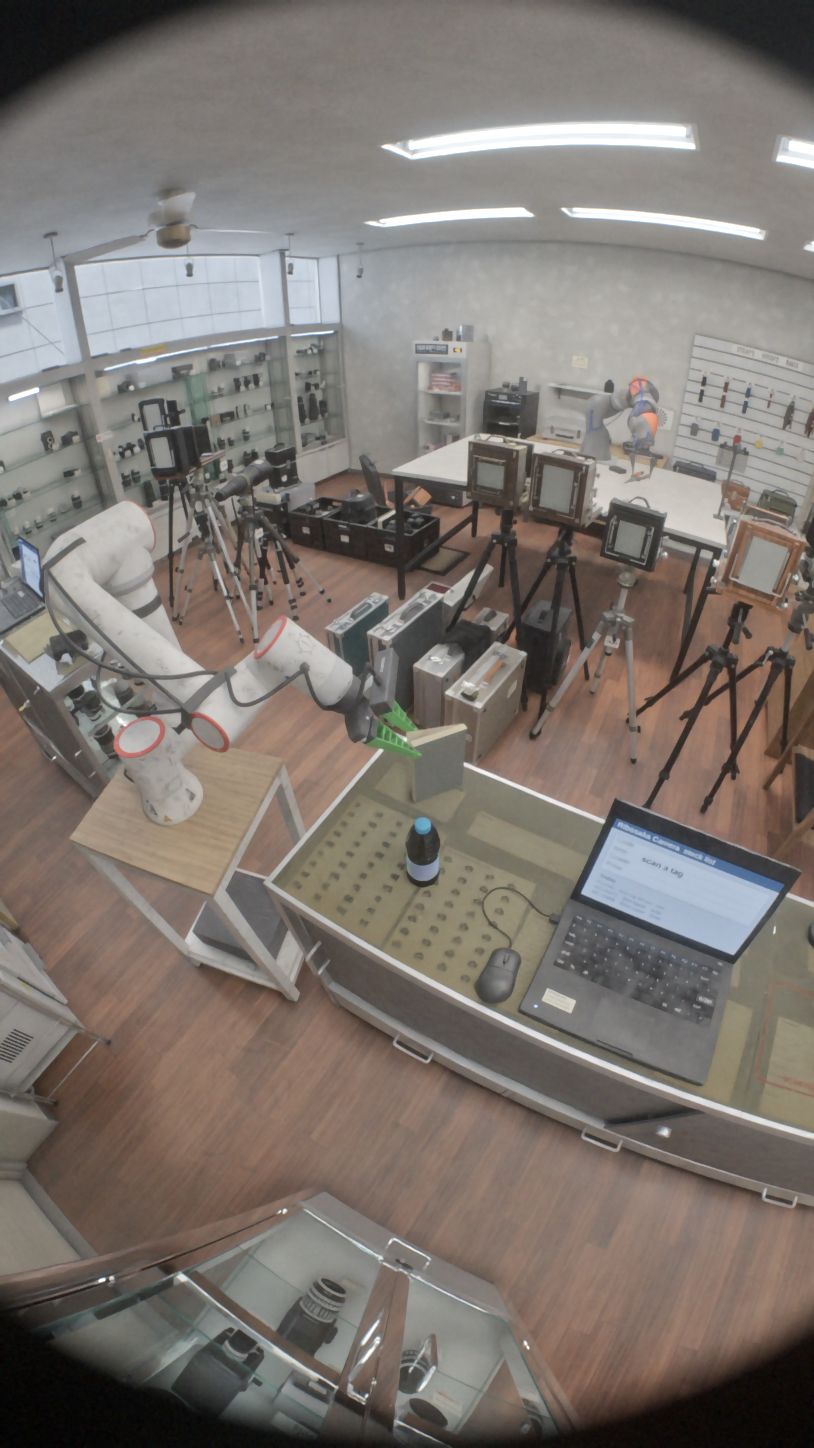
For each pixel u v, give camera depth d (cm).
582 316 341.0
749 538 135.0
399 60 70.3
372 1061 133.9
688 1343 61.4
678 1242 85.2
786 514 328.6
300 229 270.0
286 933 151.4
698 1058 58.4
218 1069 128.0
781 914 76.5
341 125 109.7
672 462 381.3
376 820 95.6
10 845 183.3
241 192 170.5
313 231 280.9
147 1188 96.0
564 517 179.6
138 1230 85.7
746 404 311.3
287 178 160.3
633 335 331.2
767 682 178.5
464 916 80.8
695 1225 88.1
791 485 333.8
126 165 108.6
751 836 192.6
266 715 250.8
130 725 94.8
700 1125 62.3
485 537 415.8
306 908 81.2
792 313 253.2
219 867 94.6
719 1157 73.3
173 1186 98.1
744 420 325.2
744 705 257.5
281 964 143.7
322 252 373.7
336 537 380.2
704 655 182.4
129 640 68.2
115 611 68.6
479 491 193.4
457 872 87.2
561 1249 88.8
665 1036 61.8
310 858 89.0
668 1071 57.7
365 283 404.4
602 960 72.1
